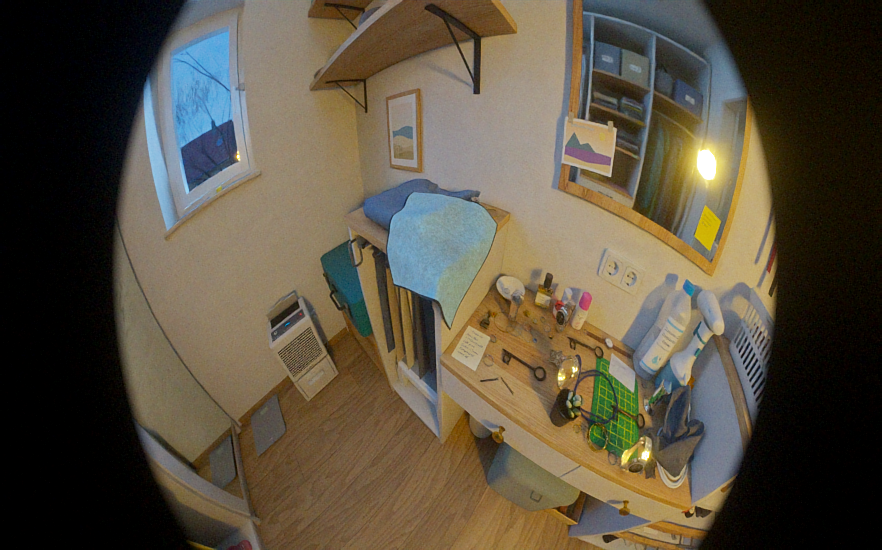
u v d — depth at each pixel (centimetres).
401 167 87.7
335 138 95.3
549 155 47.0
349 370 122.2
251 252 70.9
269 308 86.5
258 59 41.3
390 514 63.4
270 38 40.9
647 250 34.5
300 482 62.9
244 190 59.8
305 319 88.7
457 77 54.7
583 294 49.3
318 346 99.2
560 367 41.1
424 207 49.7
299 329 86.1
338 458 79.4
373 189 114.7
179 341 32.8
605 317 49.7
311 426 88.7
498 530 57.8
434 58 56.1
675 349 31.1
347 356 130.3
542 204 54.0
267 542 29.8
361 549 47.7
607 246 43.5
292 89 63.4
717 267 16.3
